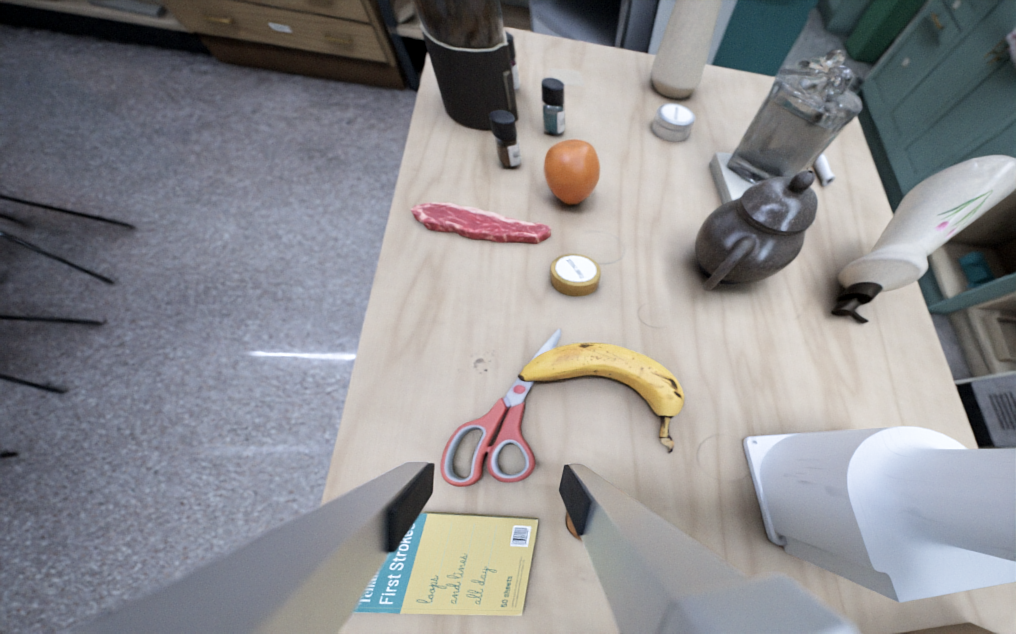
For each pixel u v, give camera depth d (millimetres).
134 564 818
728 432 240
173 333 995
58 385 910
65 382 915
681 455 229
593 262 246
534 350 237
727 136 343
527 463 201
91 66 1239
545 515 204
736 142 342
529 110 311
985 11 1277
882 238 260
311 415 983
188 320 1013
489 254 256
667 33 302
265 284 1083
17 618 758
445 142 284
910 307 307
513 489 206
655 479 221
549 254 264
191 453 908
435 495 198
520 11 1376
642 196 299
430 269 244
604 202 290
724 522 219
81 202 1076
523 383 221
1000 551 121
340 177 1253
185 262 1066
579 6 803
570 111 319
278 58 1321
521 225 257
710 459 232
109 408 912
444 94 273
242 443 934
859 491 159
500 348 234
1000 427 1200
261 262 1104
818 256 309
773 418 249
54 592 781
